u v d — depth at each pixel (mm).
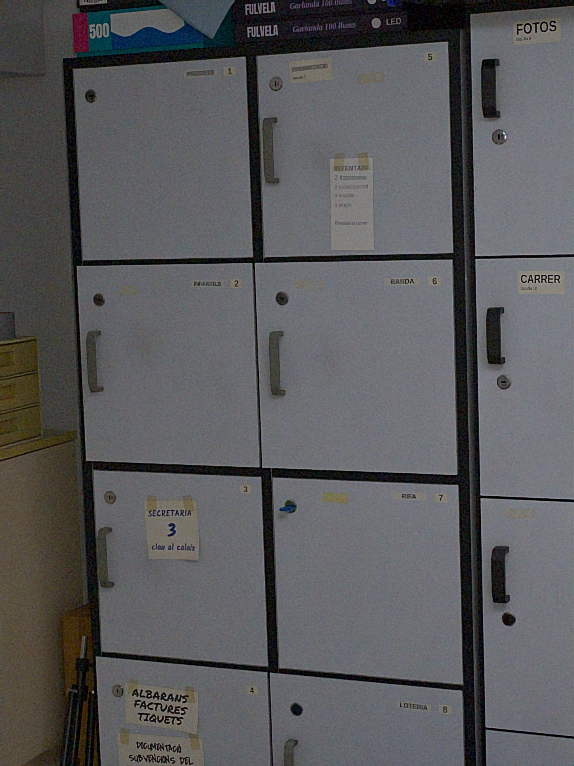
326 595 2763
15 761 3082
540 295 2548
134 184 2819
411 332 2641
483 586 2642
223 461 2807
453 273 2607
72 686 3103
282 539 2784
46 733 3181
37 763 3223
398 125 2614
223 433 2800
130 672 2932
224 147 2742
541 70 2506
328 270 2686
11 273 3423
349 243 2670
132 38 2822
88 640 3143
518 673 2635
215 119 2742
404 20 2628
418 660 2709
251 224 2738
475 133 2559
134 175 2817
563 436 2559
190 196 2778
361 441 2698
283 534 2782
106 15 2839
